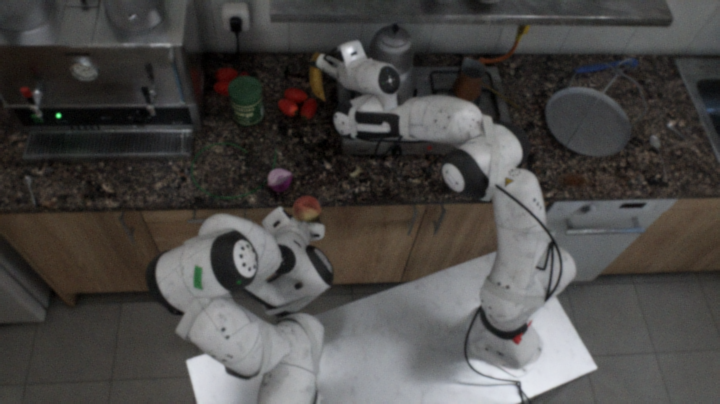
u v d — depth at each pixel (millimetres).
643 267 2632
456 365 1671
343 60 1617
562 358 1705
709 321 2763
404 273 2499
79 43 1588
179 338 2532
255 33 2079
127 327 2537
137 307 2584
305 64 2143
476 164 1279
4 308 2323
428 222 2119
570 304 2751
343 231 2133
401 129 1426
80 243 2071
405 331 1708
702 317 2770
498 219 1332
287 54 2160
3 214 1871
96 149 1858
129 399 2394
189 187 1856
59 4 1653
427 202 1913
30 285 2354
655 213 2165
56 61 1633
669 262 2604
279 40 2115
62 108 1798
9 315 2389
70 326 2520
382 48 1746
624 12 1805
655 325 2732
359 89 1618
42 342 2478
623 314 2747
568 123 2101
